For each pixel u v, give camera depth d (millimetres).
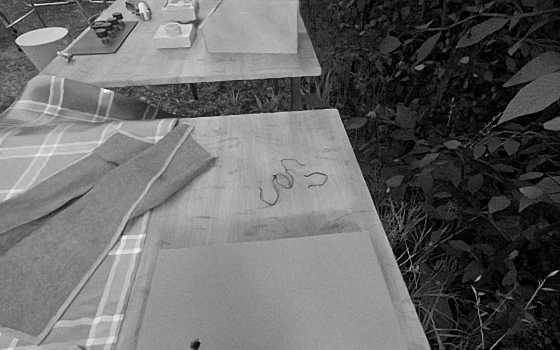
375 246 333
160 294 279
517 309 372
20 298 292
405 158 820
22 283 303
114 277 309
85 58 687
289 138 471
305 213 366
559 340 395
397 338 251
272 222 357
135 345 264
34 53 1796
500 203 583
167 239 342
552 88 316
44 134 474
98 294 296
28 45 1750
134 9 922
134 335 270
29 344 265
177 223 357
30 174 418
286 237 342
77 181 404
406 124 938
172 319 264
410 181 944
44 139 466
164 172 413
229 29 658
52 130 483
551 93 312
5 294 295
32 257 317
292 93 771
